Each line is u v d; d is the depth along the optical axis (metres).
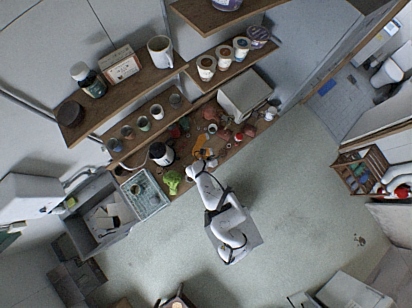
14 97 0.399
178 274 1.828
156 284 1.790
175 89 0.981
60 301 1.331
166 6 0.537
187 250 1.901
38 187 0.705
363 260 1.846
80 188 1.197
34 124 0.543
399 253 1.844
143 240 1.916
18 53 0.335
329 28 0.657
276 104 1.409
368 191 1.791
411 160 1.298
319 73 1.059
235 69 0.882
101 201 1.450
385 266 1.808
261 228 1.973
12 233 0.930
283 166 2.156
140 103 0.936
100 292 1.728
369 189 1.795
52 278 1.351
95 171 1.175
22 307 0.964
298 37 0.832
